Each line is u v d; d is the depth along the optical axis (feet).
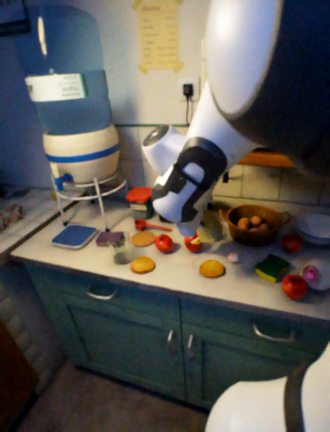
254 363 2.824
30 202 4.182
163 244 2.800
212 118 0.921
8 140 4.429
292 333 2.319
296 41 0.265
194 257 2.808
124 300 2.965
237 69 0.336
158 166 1.766
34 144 4.287
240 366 2.935
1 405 3.466
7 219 3.539
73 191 4.463
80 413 4.001
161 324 2.970
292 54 0.273
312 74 0.272
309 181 3.151
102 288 2.987
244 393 0.725
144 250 2.973
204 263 2.656
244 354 2.801
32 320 3.931
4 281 3.400
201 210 2.244
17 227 3.493
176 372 3.416
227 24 0.325
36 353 4.071
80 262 2.851
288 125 0.327
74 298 3.304
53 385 4.393
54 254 3.009
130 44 3.036
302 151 0.360
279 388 0.657
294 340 2.412
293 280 2.217
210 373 3.211
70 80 2.506
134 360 3.679
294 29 0.262
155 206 1.575
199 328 2.781
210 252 2.865
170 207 1.468
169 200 1.427
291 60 0.276
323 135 0.316
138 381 3.927
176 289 2.426
